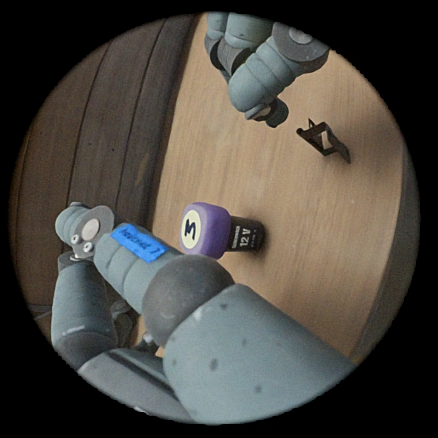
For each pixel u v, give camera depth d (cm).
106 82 47.5
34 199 43.0
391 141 11.6
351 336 12.4
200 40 45.2
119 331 8.6
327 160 16.0
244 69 5.0
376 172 12.6
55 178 45.4
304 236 17.1
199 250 15.6
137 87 52.8
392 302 64.1
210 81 36.5
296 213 18.0
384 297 67.7
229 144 28.5
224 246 16.5
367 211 13.0
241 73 5.1
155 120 58.2
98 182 52.1
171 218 43.9
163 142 56.8
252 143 24.3
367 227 12.8
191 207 17.6
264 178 21.9
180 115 47.9
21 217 41.4
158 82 56.0
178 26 54.5
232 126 28.4
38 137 40.6
